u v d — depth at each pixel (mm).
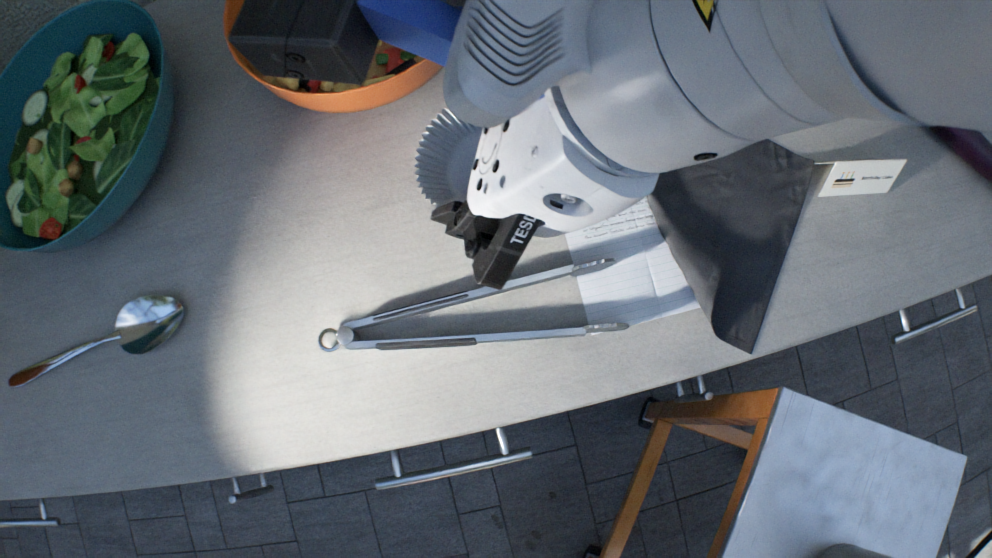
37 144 484
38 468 480
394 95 498
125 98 501
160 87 461
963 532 1312
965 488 1341
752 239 541
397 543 1317
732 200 550
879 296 534
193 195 545
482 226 330
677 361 519
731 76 156
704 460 1367
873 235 547
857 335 1436
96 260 529
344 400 507
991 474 1349
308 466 1350
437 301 505
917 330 643
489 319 524
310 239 537
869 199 555
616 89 192
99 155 487
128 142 487
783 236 543
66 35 509
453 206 341
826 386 1407
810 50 125
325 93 458
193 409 501
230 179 548
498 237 298
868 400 1399
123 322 507
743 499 627
